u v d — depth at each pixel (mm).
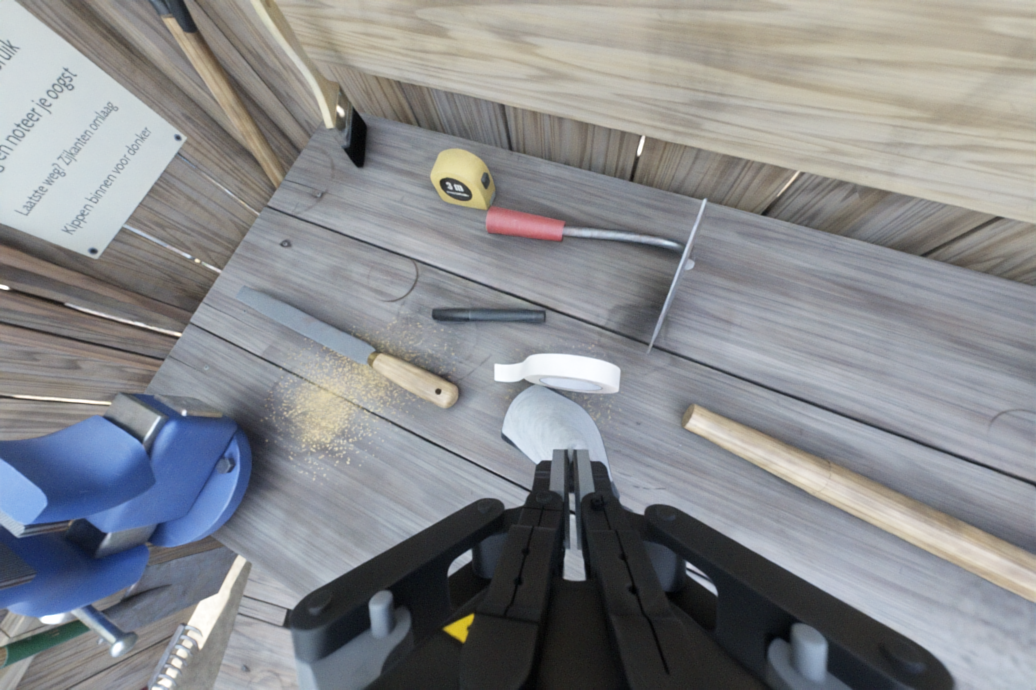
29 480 242
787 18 238
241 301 479
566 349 400
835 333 366
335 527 382
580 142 488
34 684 820
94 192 625
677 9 258
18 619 719
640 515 110
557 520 102
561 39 311
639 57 299
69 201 602
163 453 308
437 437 393
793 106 285
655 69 302
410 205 484
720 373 371
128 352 673
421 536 98
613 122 367
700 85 299
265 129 781
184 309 755
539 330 411
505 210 424
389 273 459
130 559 319
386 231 478
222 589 1233
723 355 376
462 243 457
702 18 257
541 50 328
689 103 317
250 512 399
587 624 70
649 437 364
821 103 275
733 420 336
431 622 90
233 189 829
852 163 307
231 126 740
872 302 370
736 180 441
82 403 719
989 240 381
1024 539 302
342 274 469
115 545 312
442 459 386
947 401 337
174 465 320
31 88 528
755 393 361
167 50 597
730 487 342
